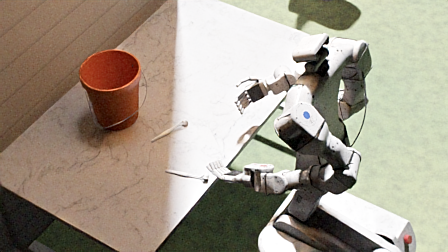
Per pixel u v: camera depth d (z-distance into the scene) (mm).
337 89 3006
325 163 3000
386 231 3501
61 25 3572
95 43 3850
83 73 3441
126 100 3406
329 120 3031
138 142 3487
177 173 3345
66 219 3216
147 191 3297
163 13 4096
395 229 3534
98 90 3320
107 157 3435
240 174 3193
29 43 3430
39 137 3534
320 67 2920
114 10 3883
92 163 3415
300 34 3936
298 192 3375
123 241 3130
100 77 3555
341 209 3622
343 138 3209
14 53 3371
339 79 2993
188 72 3782
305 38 2907
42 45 3510
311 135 2762
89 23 3747
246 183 3145
